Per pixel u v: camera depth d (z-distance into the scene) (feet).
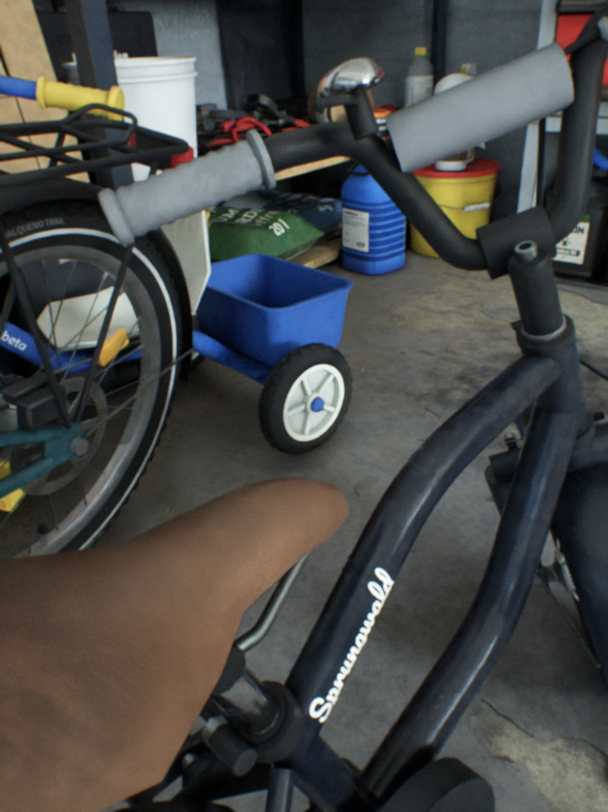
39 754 0.624
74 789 0.626
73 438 2.321
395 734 1.469
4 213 1.845
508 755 2.093
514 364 1.413
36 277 3.657
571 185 1.368
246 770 1.060
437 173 6.079
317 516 0.985
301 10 7.601
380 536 1.187
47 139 3.957
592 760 2.069
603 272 5.852
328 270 6.331
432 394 4.148
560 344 1.392
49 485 2.406
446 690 1.494
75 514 2.873
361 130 1.287
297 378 3.309
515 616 1.567
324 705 1.145
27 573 0.816
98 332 3.215
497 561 1.583
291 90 8.047
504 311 5.264
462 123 1.339
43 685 0.662
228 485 3.390
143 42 5.800
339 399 3.598
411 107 1.375
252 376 3.655
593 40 1.276
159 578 0.829
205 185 1.290
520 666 2.372
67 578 0.808
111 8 5.687
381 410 3.988
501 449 3.574
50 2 5.627
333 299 3.662
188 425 3.927
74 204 2.121
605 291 5.556
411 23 7.095
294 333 3.571
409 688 2.311
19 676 0.666
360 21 7.443
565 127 1.351
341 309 3.749
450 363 4.511
